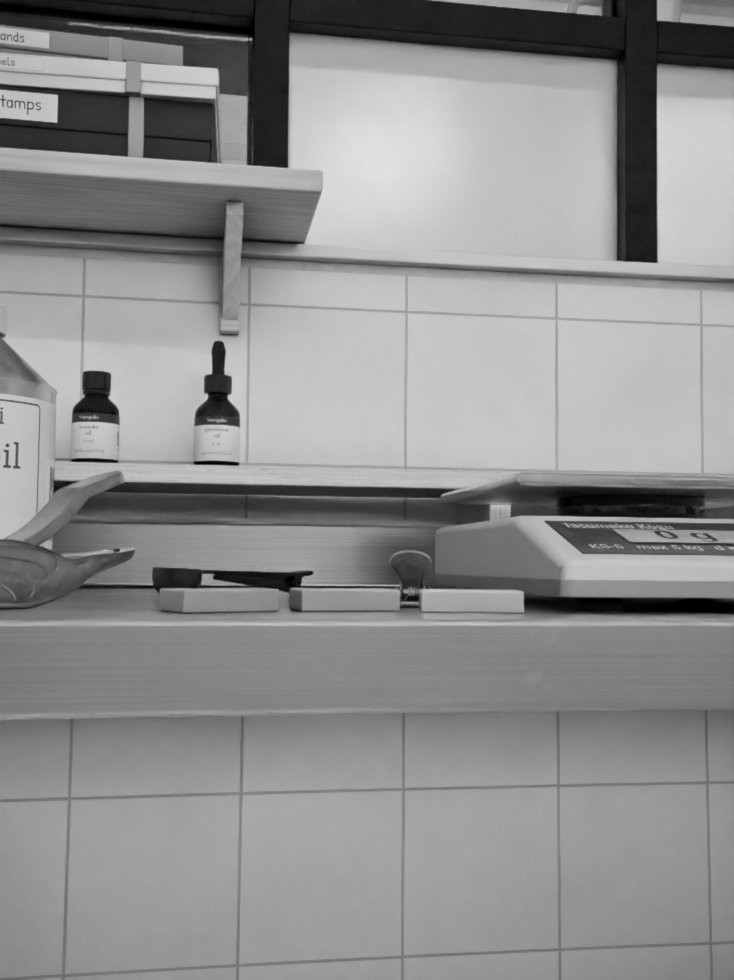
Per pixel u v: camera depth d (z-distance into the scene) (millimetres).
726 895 1051
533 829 1024
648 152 1166
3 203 913
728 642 484
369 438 1023
